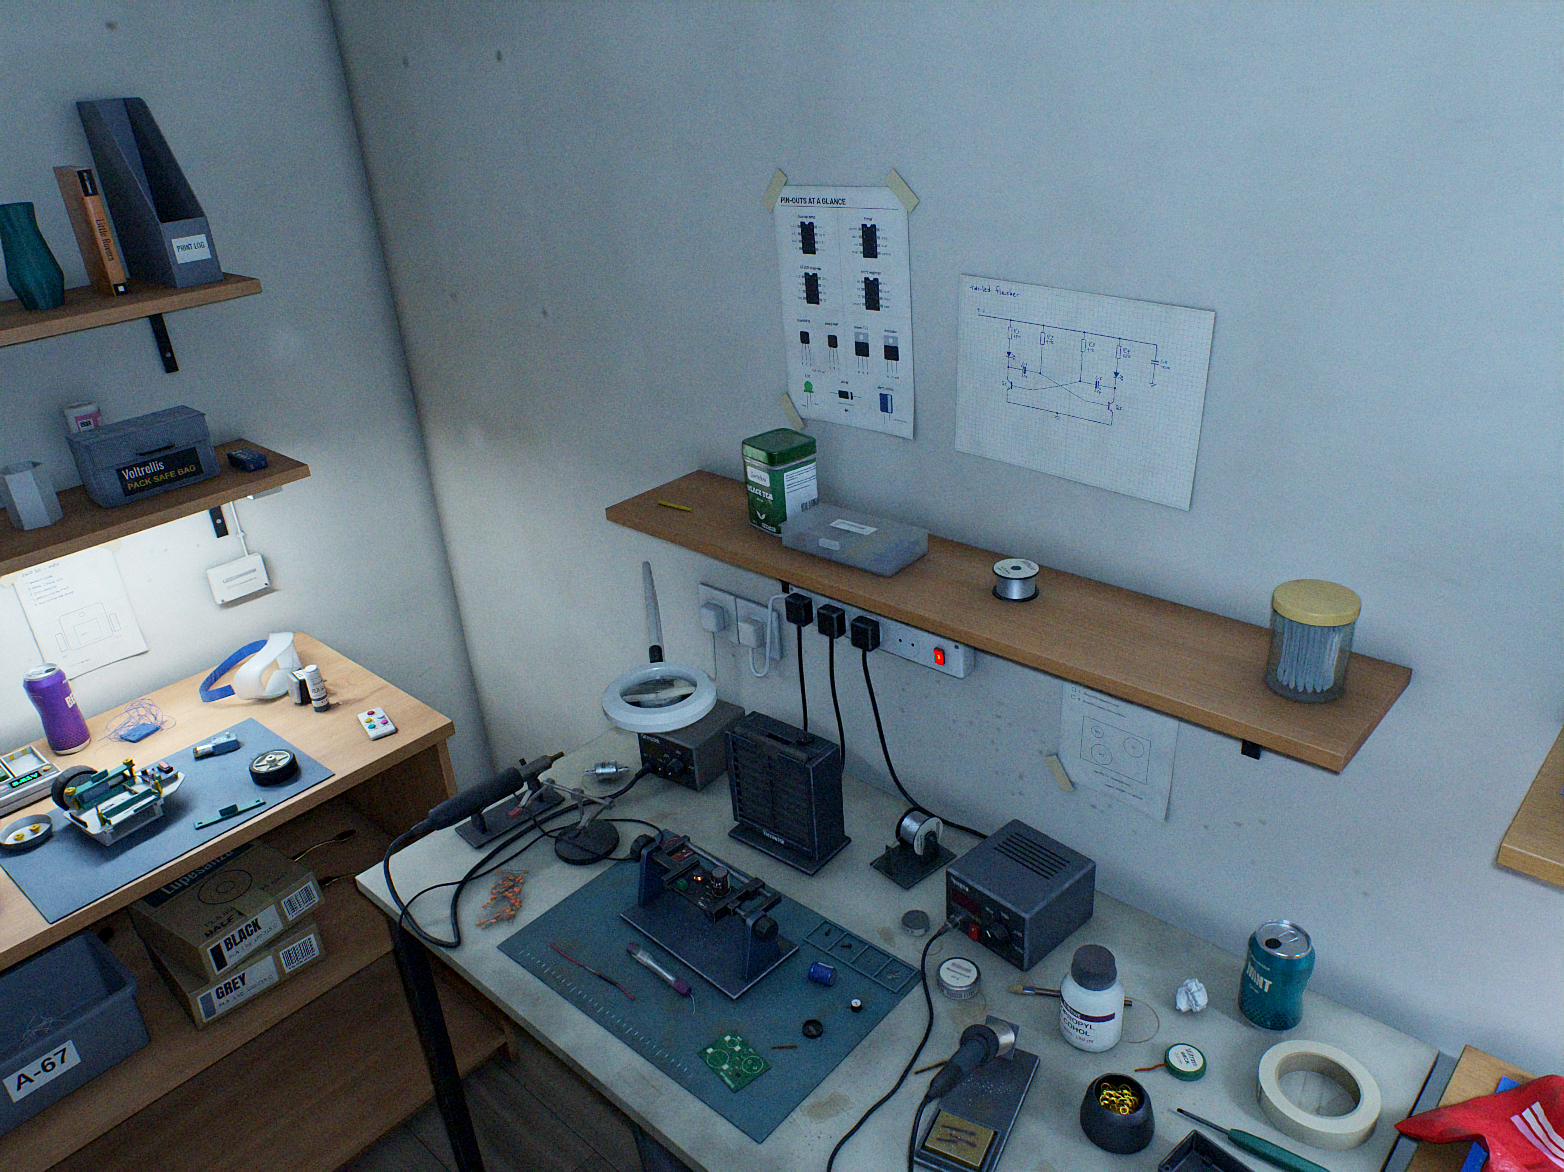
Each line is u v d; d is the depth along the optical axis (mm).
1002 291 1264
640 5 1475
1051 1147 1139
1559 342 930
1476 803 1115
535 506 2098
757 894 1385
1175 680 1115
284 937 1855
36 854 1605
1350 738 1011
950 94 1221
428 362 2170
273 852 1937
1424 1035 1247
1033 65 1147
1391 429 1042
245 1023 1793
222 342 1968
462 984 2228
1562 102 873
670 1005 1333
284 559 2148
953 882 1381
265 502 2094
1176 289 1131
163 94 1809
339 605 2255
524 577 2221
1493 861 1124
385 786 2116
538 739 2433
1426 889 1183
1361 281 1014
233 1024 1793
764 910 1352
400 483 2286
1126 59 1082
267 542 2116
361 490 2228
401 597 2353
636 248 1651
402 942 1505
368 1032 2190
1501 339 957
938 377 1368
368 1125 2001
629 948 1404
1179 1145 1098
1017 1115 1165
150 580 1979
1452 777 1121
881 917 1444
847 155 1341
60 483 1839
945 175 1261
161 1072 1717
